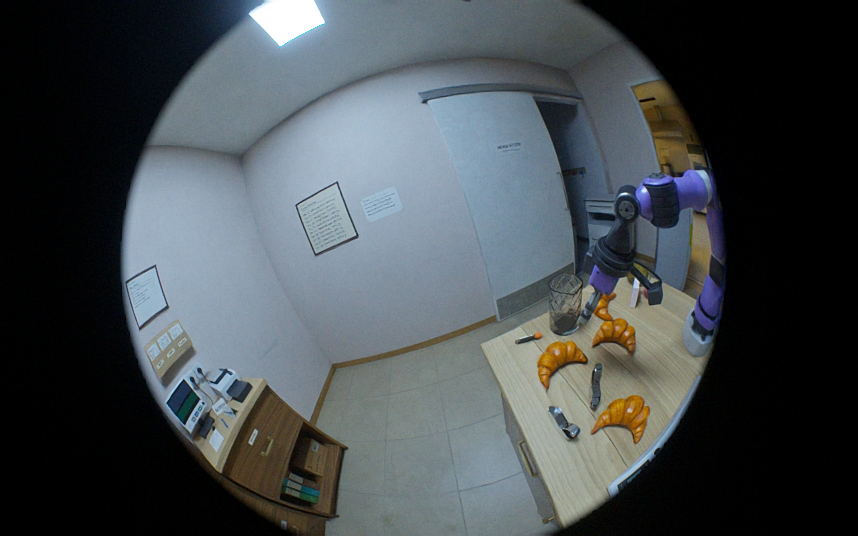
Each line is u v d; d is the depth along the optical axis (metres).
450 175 1.346
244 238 1.120
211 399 0.306
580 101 1.110
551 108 1.721
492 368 0.404
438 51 0.891
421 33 0.635
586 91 0.961
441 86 1.114
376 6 0.278
